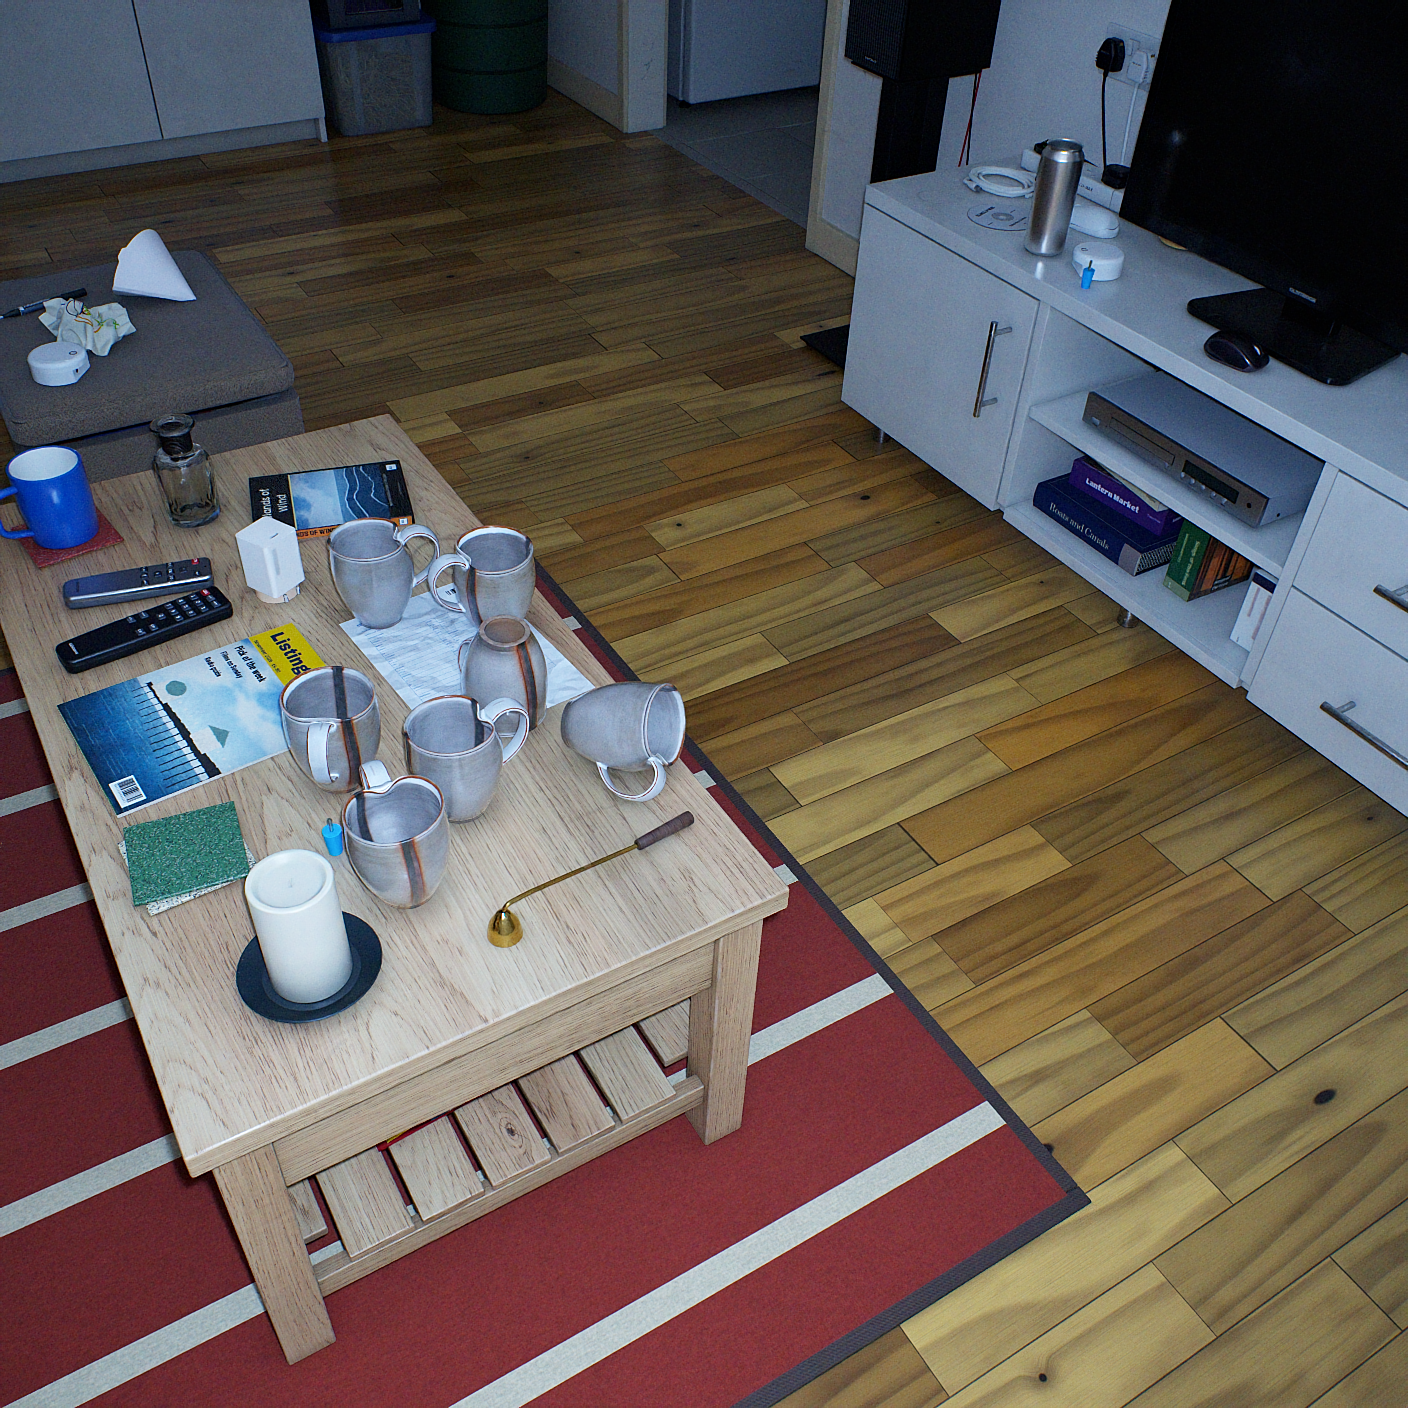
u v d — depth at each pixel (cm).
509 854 123.4
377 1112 112.7
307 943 104.9
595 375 283.9
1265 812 191.0
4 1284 133.1
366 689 126.4
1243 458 197.3
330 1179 130.0
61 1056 153.0
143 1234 137.5
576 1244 138.3
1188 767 197.6
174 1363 128.0
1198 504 198.1
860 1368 130.4
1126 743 201.1
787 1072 154.9
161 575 151.2
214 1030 107.8
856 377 256.6
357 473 169.7
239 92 364.7
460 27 391.6
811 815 187.3
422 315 302.7
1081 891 178.3
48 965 162.6
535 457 257.6
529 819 126.9
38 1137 145.3
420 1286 134.4
